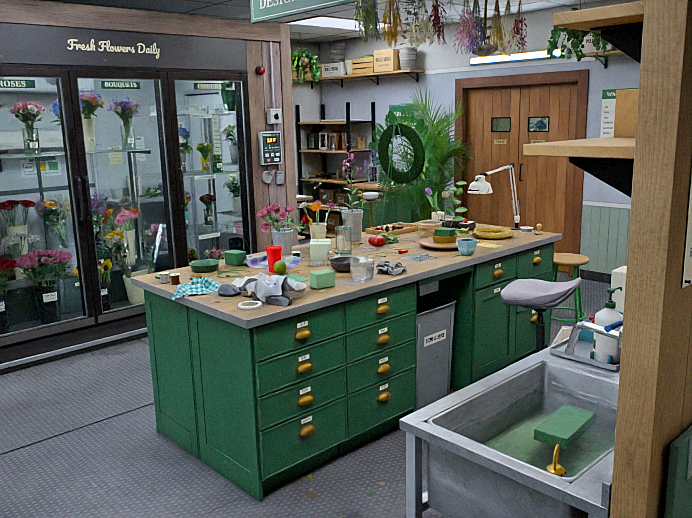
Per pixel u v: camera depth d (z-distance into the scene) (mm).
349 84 8834
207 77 5290
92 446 3530
